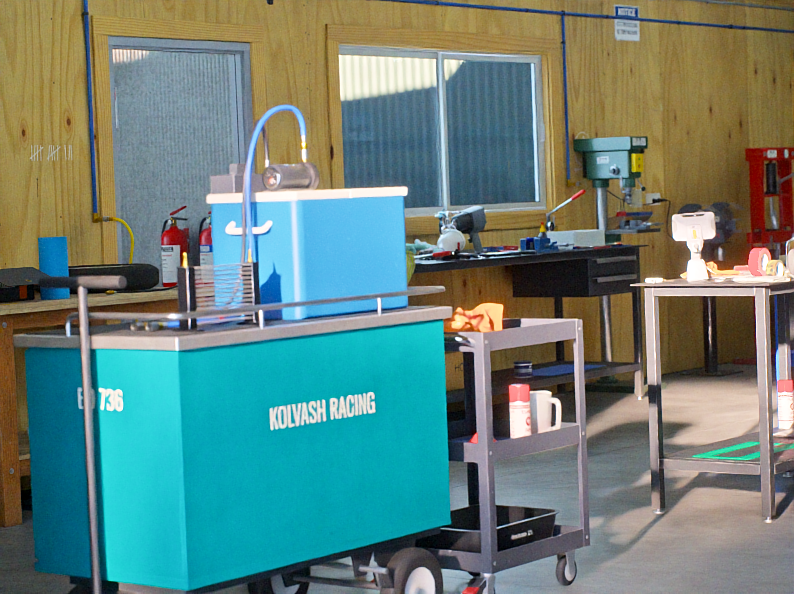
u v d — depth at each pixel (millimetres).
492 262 10990
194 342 5188
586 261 11743
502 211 12258
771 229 14196
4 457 8240
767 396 7628
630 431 10636
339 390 5670
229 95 11032
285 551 5493
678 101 13801
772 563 6844
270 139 10561
